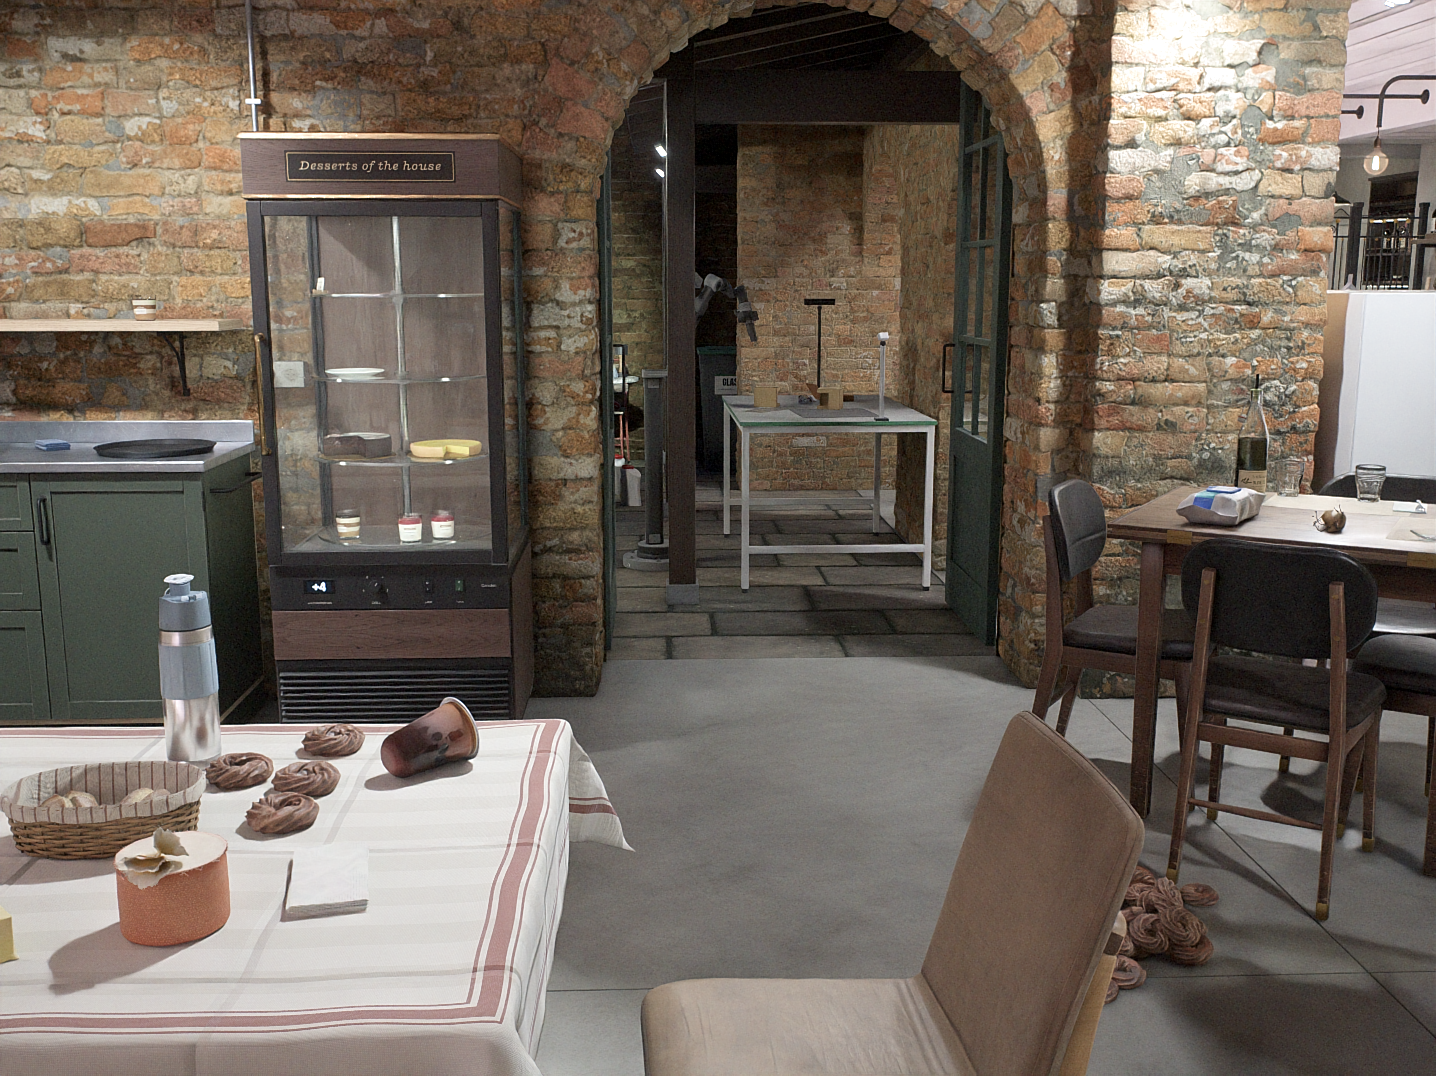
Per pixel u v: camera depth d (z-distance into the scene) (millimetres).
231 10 4346
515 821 1734
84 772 1739
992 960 1750
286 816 1701
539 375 4600
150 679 4180
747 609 6059
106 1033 1247
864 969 2895
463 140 3751
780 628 5729
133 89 4387
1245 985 2830
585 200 4493
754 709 4647
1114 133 4408
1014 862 1772
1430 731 3830
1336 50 4394
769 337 9278
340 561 3933
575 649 4741
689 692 4838
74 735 2065
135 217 4457
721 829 3633
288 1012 1287
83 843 1616
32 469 4022
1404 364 4513
